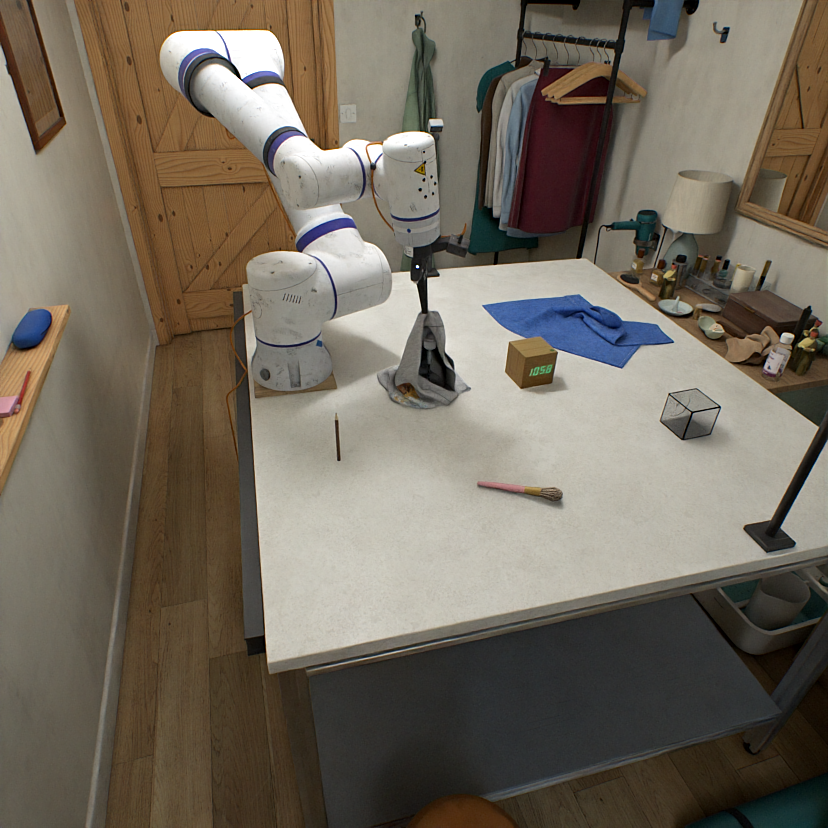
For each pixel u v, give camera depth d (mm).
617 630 1685
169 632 1914
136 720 1680
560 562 1011
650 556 1026
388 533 1058
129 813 1490
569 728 1454
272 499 1123
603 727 1458
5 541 1196
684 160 2454
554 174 2824
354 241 1423
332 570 987
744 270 2091
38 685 1246
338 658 883
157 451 2670
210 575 2105
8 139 1569
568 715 1481
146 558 2163
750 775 1594
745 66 2112
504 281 2024
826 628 1343
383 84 3058
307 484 1160
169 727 1666
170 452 2666
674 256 2327
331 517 1087
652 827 1488
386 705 1492
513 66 2997
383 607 929
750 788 1567
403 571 988
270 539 1040
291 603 931
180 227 3259
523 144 2690
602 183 3005
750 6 2058
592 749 1414
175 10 2731
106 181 2820
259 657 1851
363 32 2904
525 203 2882
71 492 1641
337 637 884
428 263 2031
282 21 2870
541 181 2815
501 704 1500
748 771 1602
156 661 1830
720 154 2274
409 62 3036
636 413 1385
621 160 2837
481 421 1346
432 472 1197
